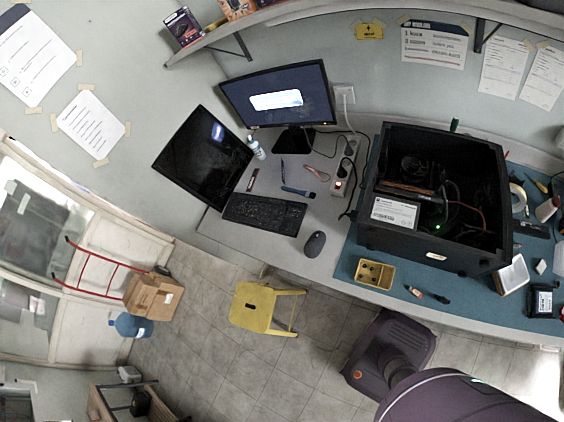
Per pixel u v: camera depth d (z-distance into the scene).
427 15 0.293
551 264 0.272
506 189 0.310
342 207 0.675
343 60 0.564
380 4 0.225
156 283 1.593
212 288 1.709
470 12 0.140
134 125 0.557
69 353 1.084
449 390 0.194
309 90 0.616
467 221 0.477
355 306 1.231
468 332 0.839
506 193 0.308
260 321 0.977
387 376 0.597
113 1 0.287
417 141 0.537
